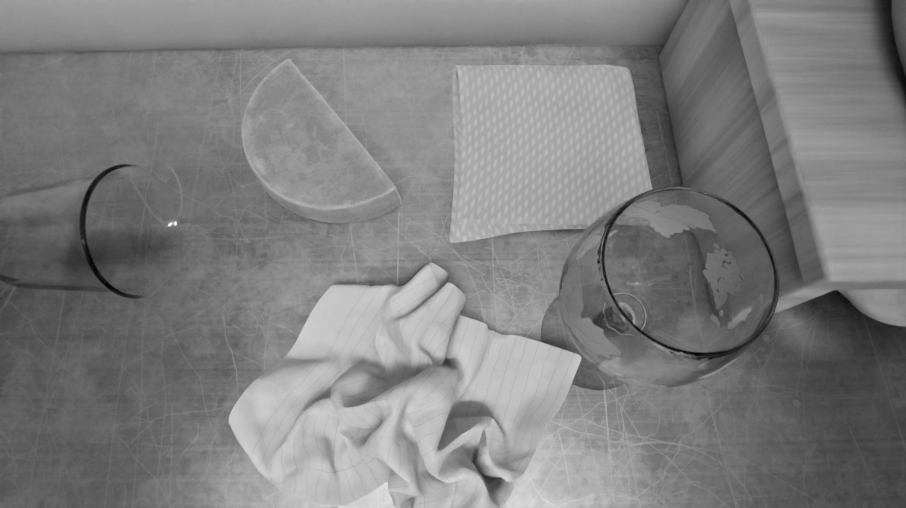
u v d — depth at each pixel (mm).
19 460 303
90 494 297
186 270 345
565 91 386
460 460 283
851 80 243
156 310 335
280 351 327
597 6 391
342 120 386
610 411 314
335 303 328
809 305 338
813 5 259
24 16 389
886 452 306
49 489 298
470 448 300
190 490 298
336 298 329
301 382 302
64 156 376
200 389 318
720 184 315
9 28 400
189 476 301
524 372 313
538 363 312
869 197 221
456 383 312
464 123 376
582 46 412
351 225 357
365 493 295
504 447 298
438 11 394
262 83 365
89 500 296
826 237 215
